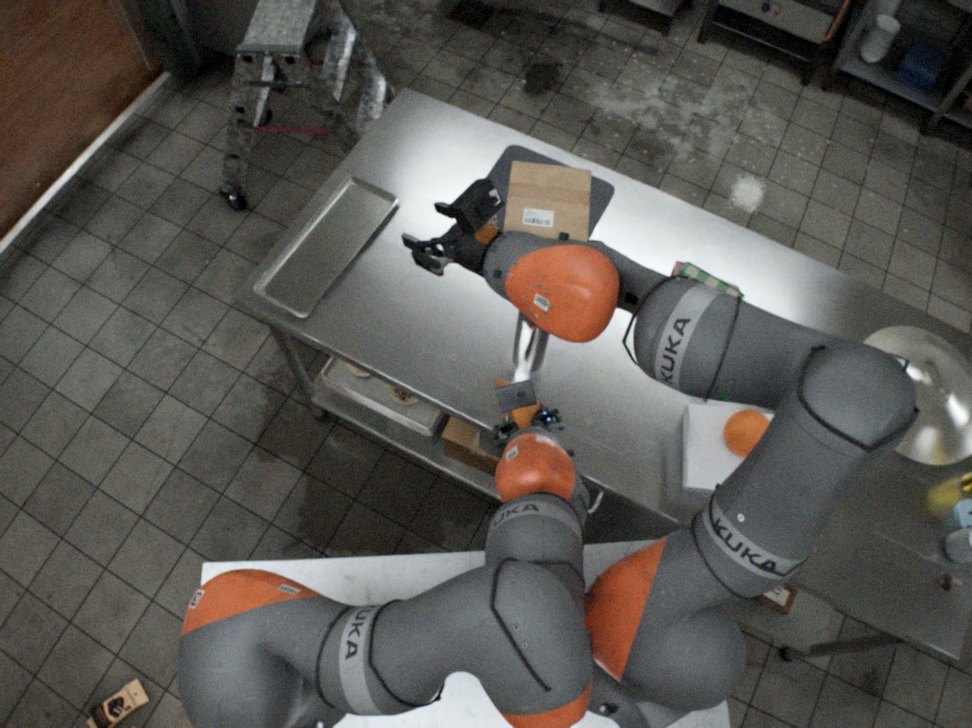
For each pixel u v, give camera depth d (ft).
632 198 5.789
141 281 8.443
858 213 9.215
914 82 9.561
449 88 9.933
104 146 9.373
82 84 9.908
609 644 2.955
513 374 5.079
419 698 2.570
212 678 2.724
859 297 5.452
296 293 5.313
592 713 4.023
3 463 7.403
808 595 6.428
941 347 5.123
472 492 7.450
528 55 10.278
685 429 4.704
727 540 2.631
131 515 7.222
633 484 4.756
